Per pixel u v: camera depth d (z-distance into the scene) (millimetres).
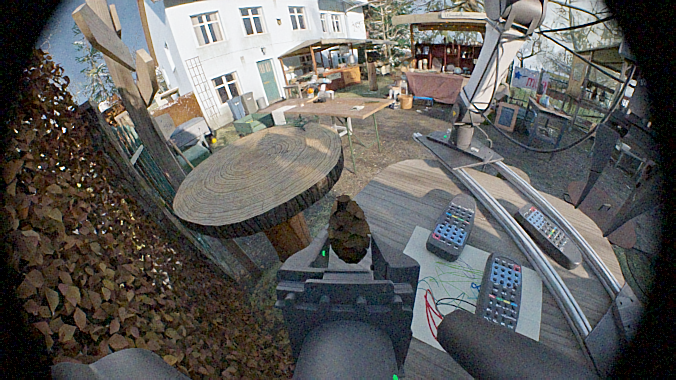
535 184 1499
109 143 465
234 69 5772
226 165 581
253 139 732
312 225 1701
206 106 5603
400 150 2478
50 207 132
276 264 1427
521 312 158
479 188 329
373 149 2610
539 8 98
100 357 86
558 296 141
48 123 156
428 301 216
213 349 408
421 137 525
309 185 402
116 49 253
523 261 210
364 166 2304
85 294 139
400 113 3728
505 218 260
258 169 506
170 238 822
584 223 200
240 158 600
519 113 2490
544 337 119
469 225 267
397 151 2468
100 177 400
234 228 357
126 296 252
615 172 1126
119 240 386
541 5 94
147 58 241
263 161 540
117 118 949
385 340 81
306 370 62
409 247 288
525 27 135
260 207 373
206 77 5142
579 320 95
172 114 4849
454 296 210
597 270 125
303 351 79
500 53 197
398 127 3123
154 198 733
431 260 262
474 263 237
